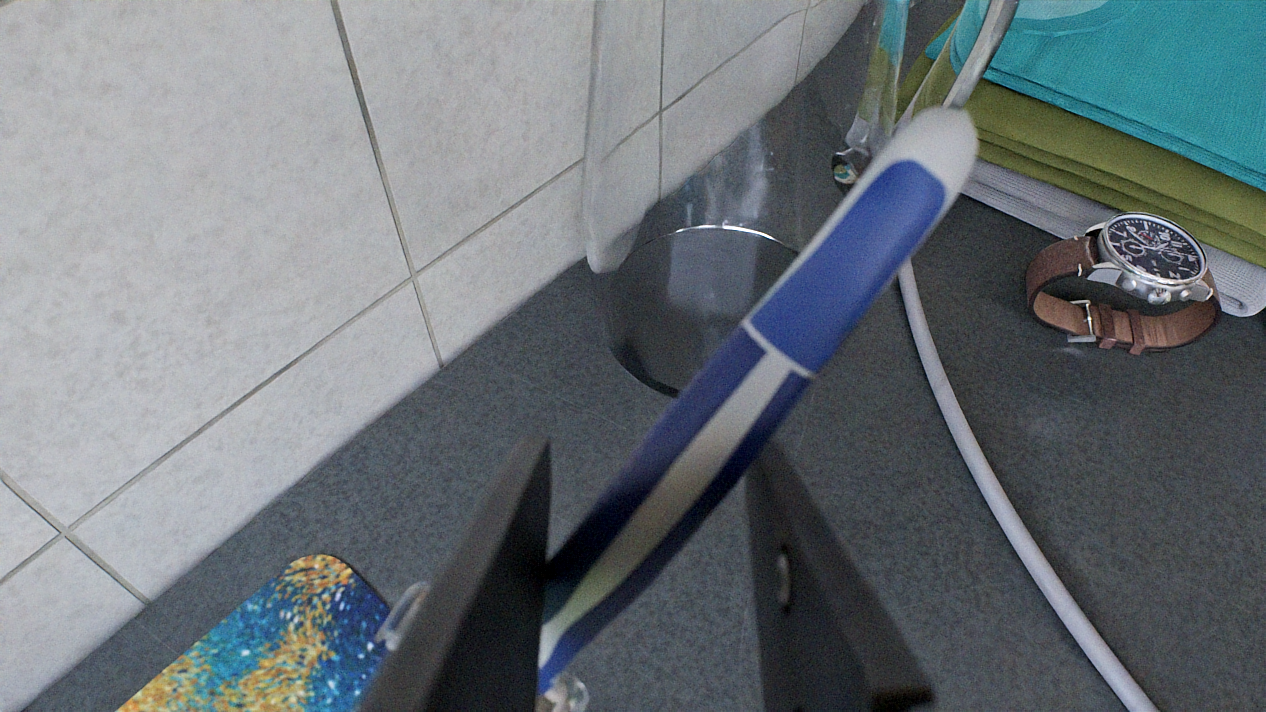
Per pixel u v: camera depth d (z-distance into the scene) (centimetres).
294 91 23.1
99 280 21.2
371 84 25.1
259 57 21.6
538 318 36.7
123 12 18.2
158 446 25.6
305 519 30.2
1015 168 39.1
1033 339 35.7
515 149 32.2
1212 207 34.6
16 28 16.5
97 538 25.4
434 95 27.4
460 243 32.6
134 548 26.9
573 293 37.7
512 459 11.4
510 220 34.3
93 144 19.2
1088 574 28.4
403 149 27.6
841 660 6.3
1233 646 26.5
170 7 19.0
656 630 27.4
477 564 7.7
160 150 20.8
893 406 33.4
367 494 30.9
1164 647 26.6
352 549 29.4
